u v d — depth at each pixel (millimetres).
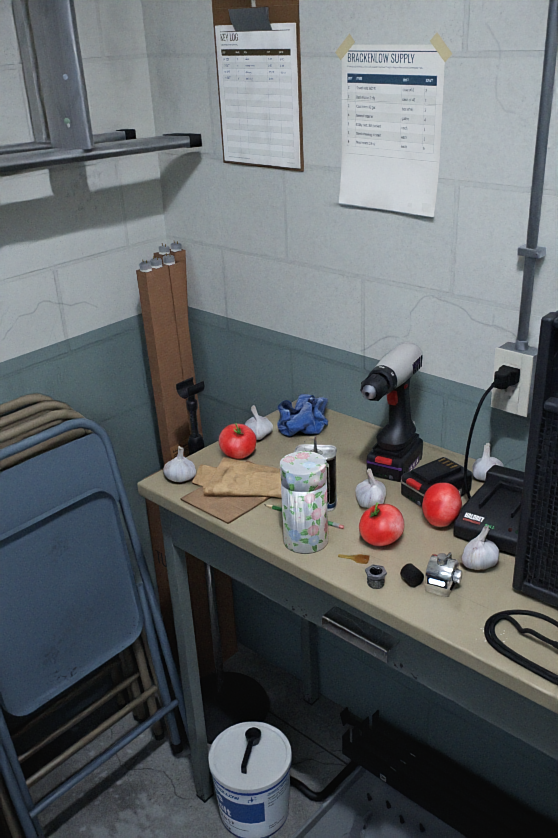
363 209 1551
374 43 1407
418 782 1827
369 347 1667
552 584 1185
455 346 1522
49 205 1722
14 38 1567
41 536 1656
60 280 1793
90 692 2226
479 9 1262
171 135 1723
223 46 1632
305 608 1382
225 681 2264
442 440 1626
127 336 1977
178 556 1631
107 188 1818
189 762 2059
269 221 1729
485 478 1420
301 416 1677
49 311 1794
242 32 1586
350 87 1470
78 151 1521
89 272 1844
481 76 1299
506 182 1335
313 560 1311
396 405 1498
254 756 1841
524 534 1160
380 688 2057
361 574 1274
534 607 1187
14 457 1690
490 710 1165
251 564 1444
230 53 1626
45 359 1821
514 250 1370
